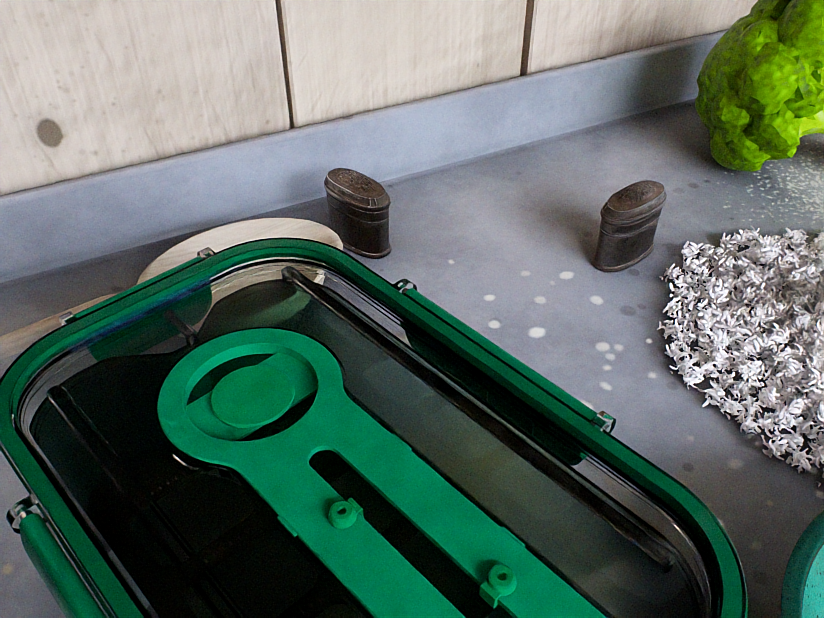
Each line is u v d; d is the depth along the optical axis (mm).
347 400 280
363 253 533
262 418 277
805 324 439
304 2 531
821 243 525
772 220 568
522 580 226
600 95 665
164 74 515
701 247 542
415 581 225
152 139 539
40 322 433
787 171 622
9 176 508
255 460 259
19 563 354
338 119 567
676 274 509
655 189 508
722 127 583
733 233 556
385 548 234
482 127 625
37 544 236
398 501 247
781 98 538
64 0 462
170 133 542
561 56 664
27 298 501
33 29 463
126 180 511
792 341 468
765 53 542
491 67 636
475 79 636
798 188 602
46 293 505
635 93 683
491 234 555
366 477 254
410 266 526
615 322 482
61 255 521
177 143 549
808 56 527
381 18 565
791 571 294
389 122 580
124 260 532
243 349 304
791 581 291
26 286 510
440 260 531
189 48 513
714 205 584
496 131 635
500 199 591
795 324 444
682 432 413
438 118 599
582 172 621
